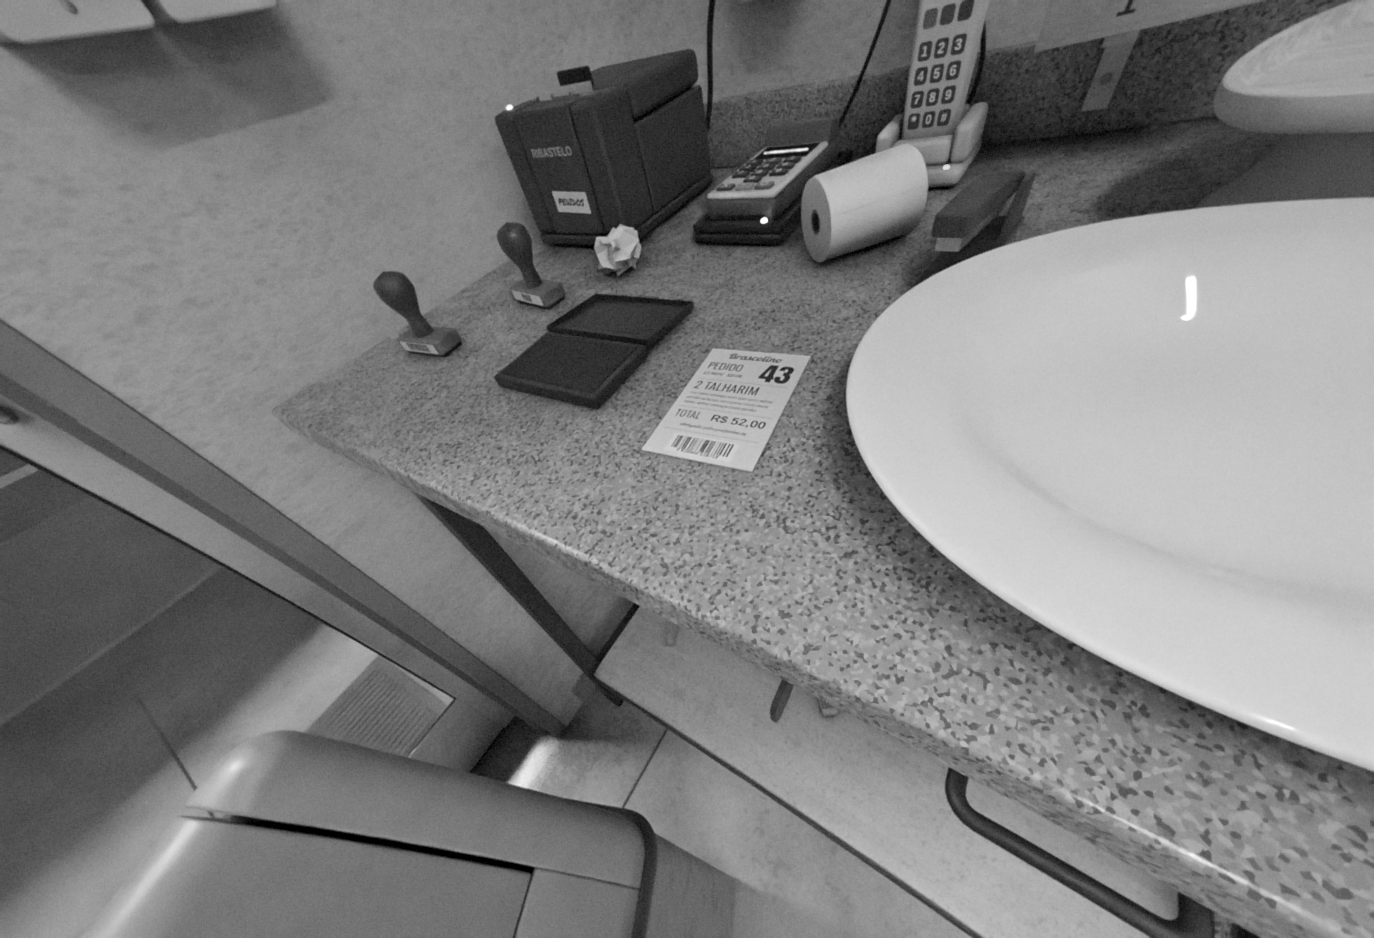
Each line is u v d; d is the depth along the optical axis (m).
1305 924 0.131
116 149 0.372
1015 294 0.265
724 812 0.926
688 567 0.234
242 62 0.408
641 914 0.369
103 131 0.366
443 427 0.367
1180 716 0.159
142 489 0.518
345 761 0.296
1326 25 0.315
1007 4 0.497
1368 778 0.144
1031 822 0.682
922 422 0.211
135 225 0.386
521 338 0.442
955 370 0.240
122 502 0.510
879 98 0.522
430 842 0.301
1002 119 0.486
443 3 0.509
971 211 0.299
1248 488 0.195
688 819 0.931
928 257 0.384
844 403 0.290
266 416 0.478
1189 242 0.258
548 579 0.893
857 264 0.402
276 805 0.270
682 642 0.958
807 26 0.583
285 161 0.441
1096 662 0.173
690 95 0.537
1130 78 0.433
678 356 0.366
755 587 0.219
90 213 0.370
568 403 0.354
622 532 0.258
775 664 0.206
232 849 0.256
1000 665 0.178
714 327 0.383
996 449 0.215
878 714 0.183
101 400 0.393
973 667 0.179
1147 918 0.199
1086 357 0.258
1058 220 0.378
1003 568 0.158
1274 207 0.257
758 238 0.460
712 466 0.278
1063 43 0.371
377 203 0.504
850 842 0.703
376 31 0.471
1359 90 0.244
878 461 0.199
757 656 0.211
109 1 0.330
